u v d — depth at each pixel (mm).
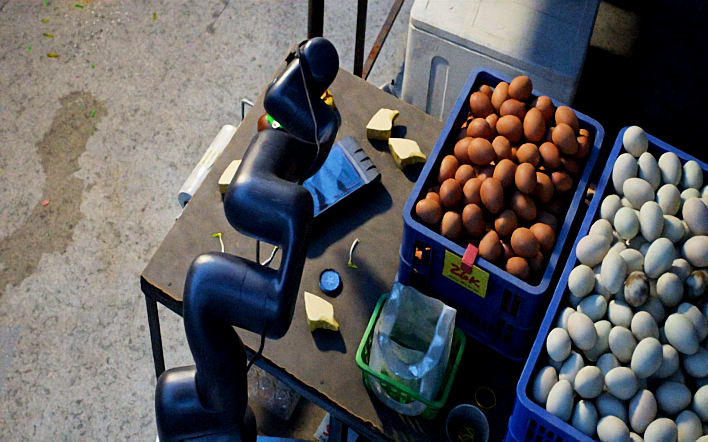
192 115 3333
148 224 3089
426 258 1958
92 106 3331
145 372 2821
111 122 3298
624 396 1699
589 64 3556
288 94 1762
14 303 2916
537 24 3151
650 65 3569
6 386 2776
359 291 2036
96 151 3230
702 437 1645
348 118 2281
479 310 1939
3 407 2742
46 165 3190
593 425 1694
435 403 1830
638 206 1921
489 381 1943
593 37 3629
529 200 1905
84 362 2827
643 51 3604
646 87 3510
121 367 2825
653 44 3626
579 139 1985
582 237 1891
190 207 2126
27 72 3396
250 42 3526
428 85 3285
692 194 1931
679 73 3555
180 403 1627
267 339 1966
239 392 1617
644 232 1858
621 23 3676
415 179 2198
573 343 1827
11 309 2905
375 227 2123
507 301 1901
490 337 1966
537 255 1872
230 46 3511
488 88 2100
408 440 1868
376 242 2103
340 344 1968
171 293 2010
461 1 3189
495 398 1921
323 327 1976
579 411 1699
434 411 1863
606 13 3700
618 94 3486
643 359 1699
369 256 2083
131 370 2822
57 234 3052
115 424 2733
